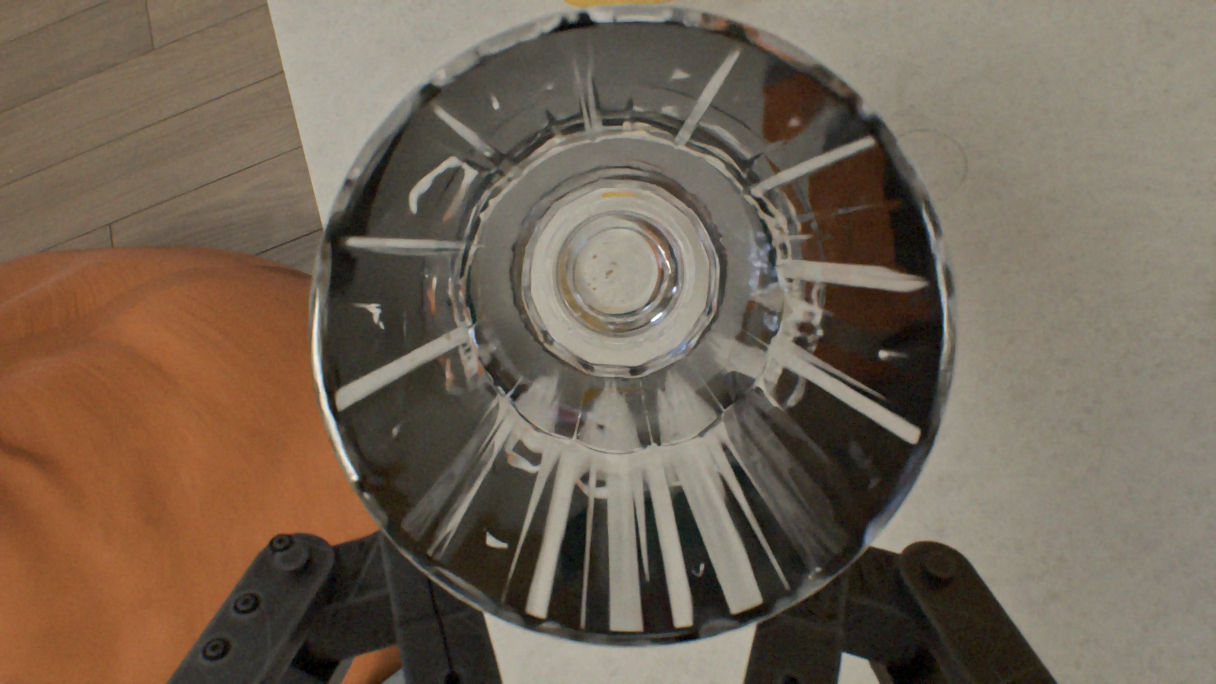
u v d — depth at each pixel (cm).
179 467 106.1
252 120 161.2
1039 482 46.8
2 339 98.2
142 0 177.7
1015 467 47.3
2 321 98.4
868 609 13.7
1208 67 54.5
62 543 100.0
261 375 107.8
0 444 97.2
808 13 60.5
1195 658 42.6
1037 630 44.2
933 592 13.2
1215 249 50.1
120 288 106.5
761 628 12.0
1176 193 51.7
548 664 47.1
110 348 103.2
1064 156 53.7
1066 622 44.1
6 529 96.5
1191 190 51.7
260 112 161.6
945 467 47.9
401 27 65.6
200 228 153.8
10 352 98.8
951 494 47.3
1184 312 49.0
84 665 98.6
